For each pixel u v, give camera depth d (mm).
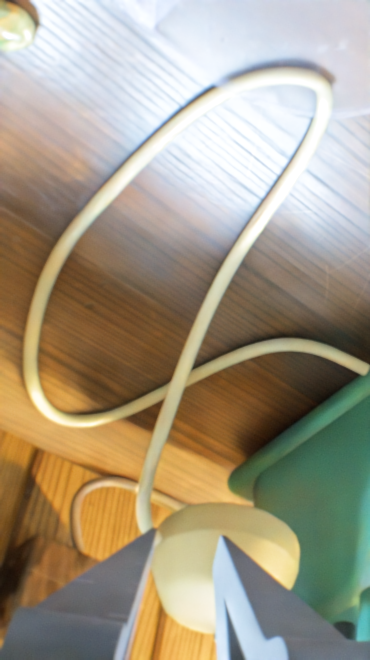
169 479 520
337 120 346
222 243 392
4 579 475
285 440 463
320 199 373
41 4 315
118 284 410
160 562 376
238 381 457
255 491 476
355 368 424
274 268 401
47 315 426
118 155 360
